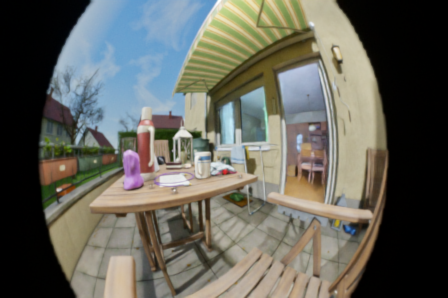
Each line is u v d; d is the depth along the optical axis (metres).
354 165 0.358
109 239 0.606
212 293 0.219
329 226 0.591
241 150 1.654
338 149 0.637
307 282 0.134
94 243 0.396
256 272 0.276
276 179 1.613
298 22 0.478
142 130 0.383
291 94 2.702
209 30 0.986
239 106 2.502
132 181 0.283
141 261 0.590
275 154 1.621
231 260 0.750
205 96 3.604
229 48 1.411
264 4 0.467
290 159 4.321
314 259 0.167
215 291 0.226
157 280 0.480
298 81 1.919
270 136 1.690
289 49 1.006
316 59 0.685
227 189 0.371
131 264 0.093
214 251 0.869
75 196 0.303
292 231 0.887
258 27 0.841
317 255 0.161
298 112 3.995
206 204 0.845
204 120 3.917
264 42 1.183
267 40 1.116
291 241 0.757
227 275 0.288
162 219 1.325
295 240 0.742
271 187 1.692
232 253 0.829
